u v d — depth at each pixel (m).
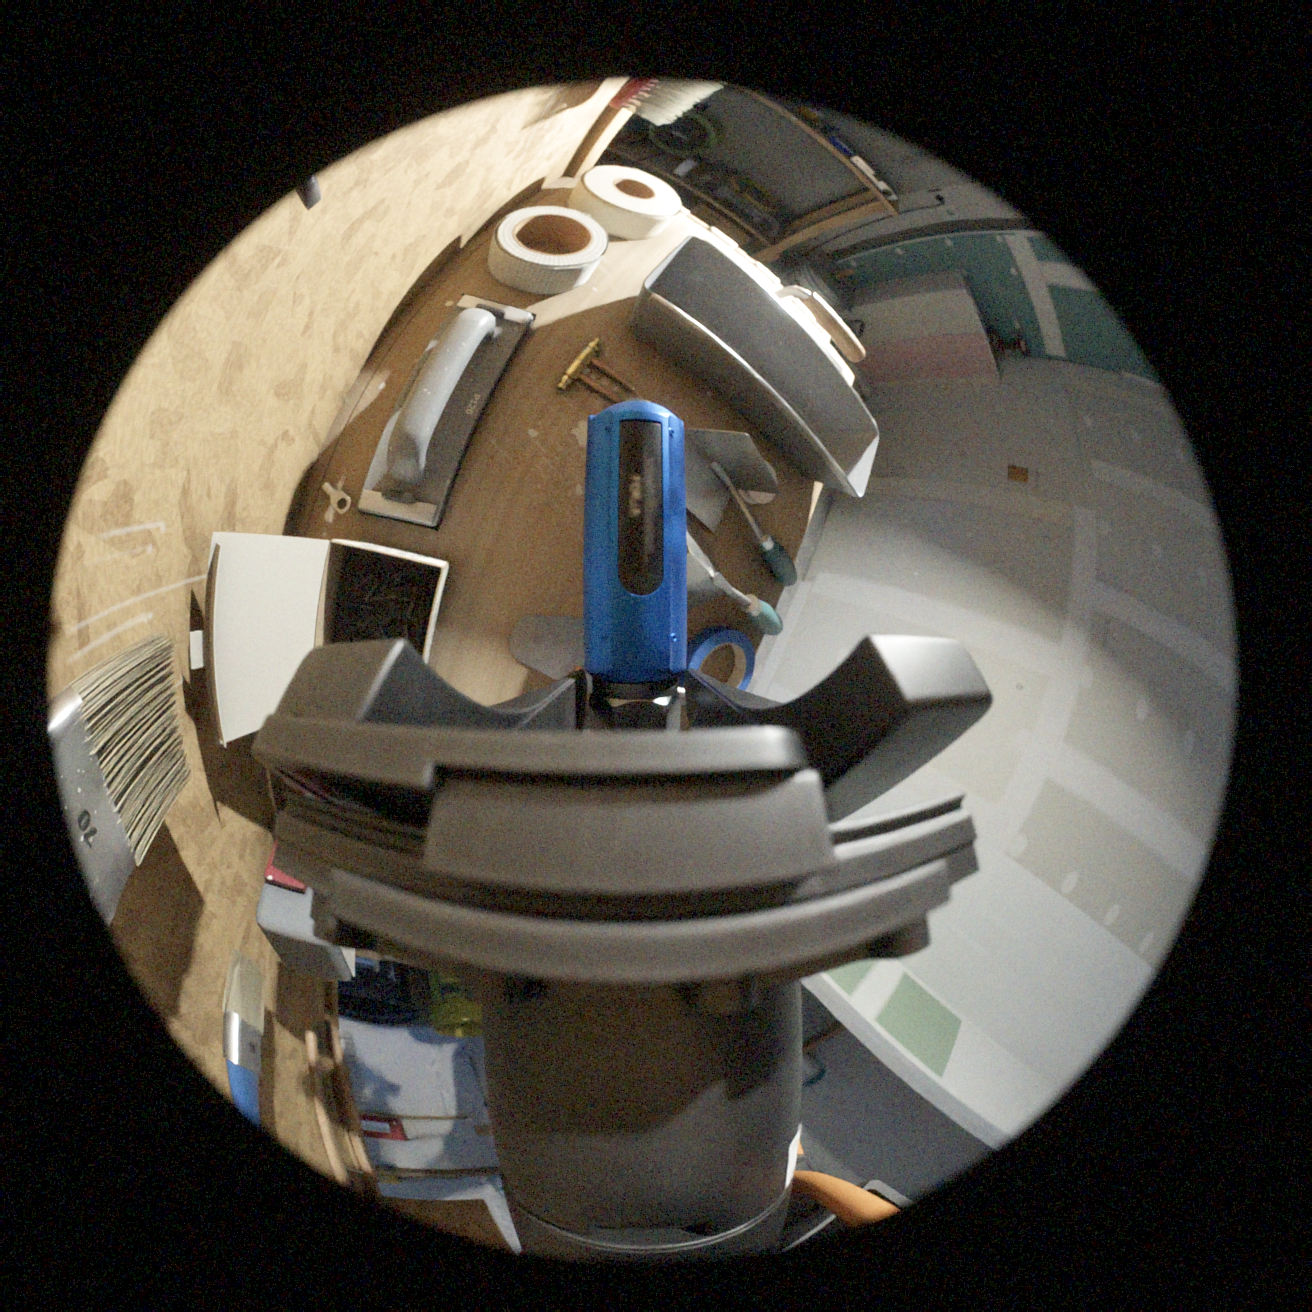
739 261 0.224
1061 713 0.520
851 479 0.359
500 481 0.258
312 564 0.154
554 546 0.304
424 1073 0.615
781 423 0.295
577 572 0.323
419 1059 0.684
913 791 0.941
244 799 0.147
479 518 0.262
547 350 0.219
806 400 0.334
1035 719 0.607
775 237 0.535
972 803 0.740
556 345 0.220
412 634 0.247
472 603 0.287
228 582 0.090
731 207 0.401
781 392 0.335
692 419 0.310
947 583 0.963
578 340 0.225
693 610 0.401
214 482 0.060
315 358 0.085
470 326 0.140
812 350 0.248
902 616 1.121
